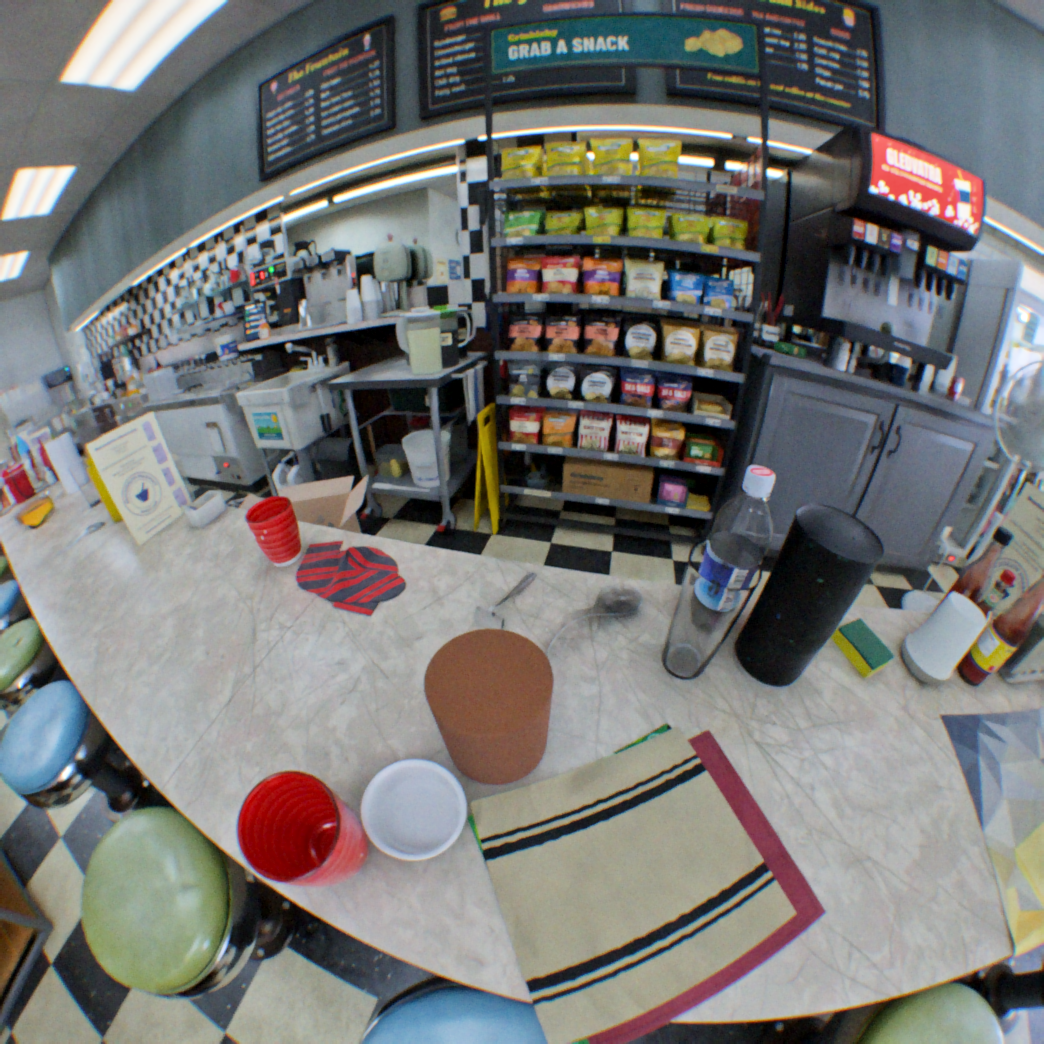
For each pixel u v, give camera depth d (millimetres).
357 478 2035
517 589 513
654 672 397
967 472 1003
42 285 2623
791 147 882
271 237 1884
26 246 1531
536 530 1953
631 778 291
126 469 571
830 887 164
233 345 2276
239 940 303
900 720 275
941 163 444
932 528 1204
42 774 364
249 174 1410
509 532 1944
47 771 378
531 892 210
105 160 1234
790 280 1278
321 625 462
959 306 1006
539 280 1437
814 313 1106
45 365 3207
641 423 1566
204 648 408
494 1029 223
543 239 1184
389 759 315
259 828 187
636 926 178
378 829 238
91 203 1589
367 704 367
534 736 258
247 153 1327
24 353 2774
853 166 632
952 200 492
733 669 386
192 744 290
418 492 1840
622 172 992
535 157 1047
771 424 1281
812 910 153
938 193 507
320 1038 287
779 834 220
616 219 1118
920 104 467
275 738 318
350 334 2052
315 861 214
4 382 2554
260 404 1837
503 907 201
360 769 302
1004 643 229
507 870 227
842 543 319
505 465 2436
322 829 240
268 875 146
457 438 2174
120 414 2450
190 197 1525
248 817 181
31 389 3055
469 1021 233
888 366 1014
